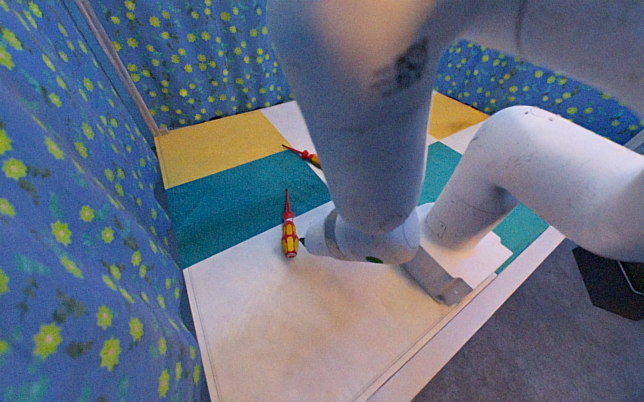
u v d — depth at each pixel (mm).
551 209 199
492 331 989
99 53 1031
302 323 337
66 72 321
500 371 893
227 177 548
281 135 681
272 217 470
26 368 110
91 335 149
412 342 325
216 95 702
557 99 658
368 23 78
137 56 551
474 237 310
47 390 116
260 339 321
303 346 317
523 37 90
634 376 896
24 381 108
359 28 79
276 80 778
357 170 137
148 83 595
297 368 300
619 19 63
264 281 378
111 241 231
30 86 211
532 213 500
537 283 1144
